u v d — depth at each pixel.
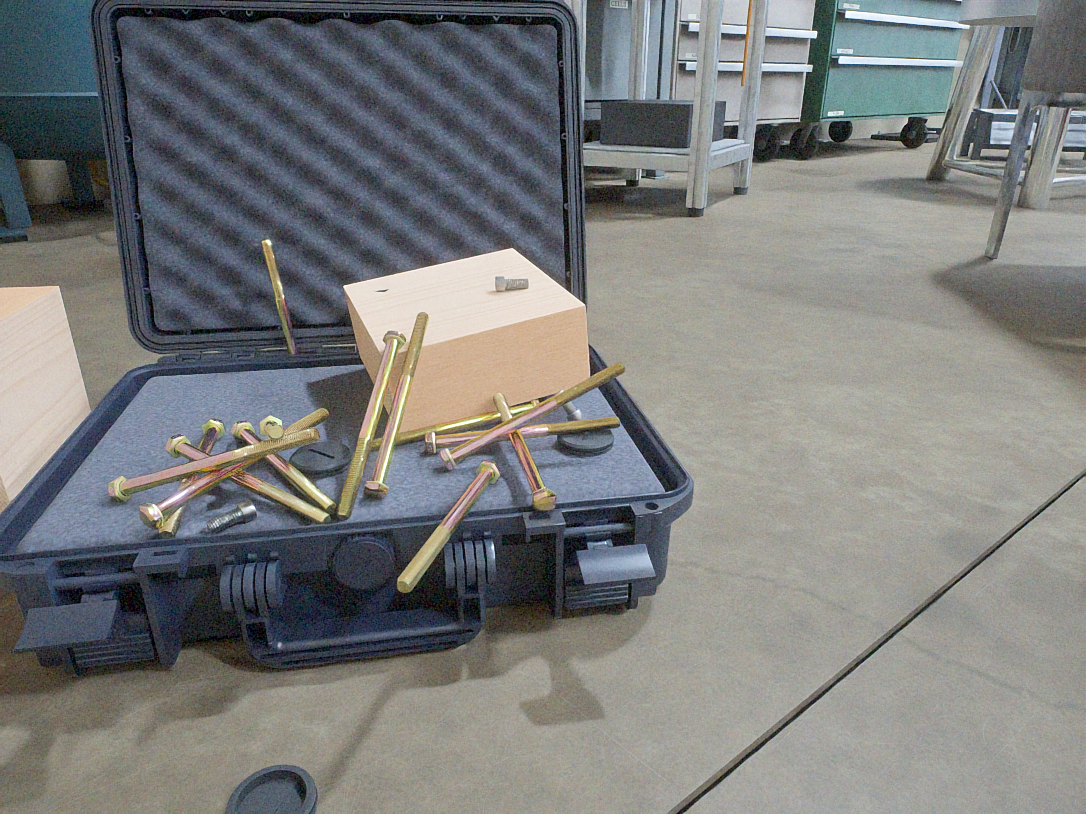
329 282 0.696
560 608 0.459
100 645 0.410
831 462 0.674
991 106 4.907
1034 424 0.751
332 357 0.684
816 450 0.695
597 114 2.273
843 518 0.589
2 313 0.556
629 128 1.913
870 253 1.473
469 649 0.452
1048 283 1.268
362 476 0.487
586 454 0.514
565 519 0.455
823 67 2.902
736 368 0.889
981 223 1.786
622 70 2.265
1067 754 0.385
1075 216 1.886
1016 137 1.359
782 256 1.443
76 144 1.496
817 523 0.582
